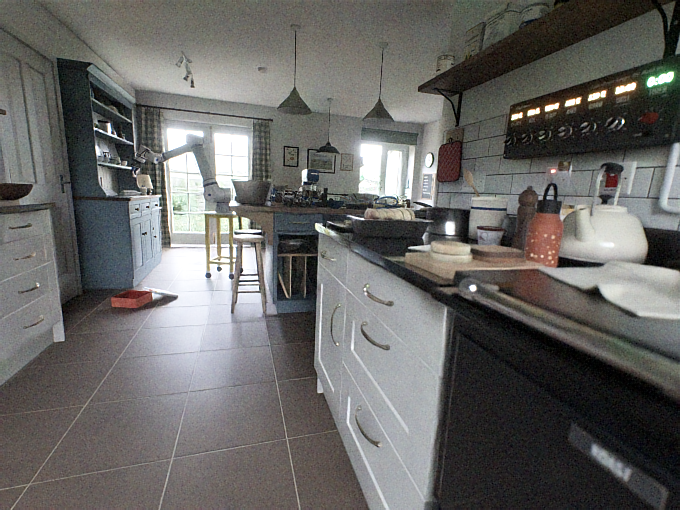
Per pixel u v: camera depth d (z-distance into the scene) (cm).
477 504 51.0
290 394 176.2
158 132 511.6
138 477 123.2
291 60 354.4
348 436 120.1
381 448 91.8
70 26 305.4
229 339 235.8
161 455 133.4
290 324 266.8
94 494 116.0
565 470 37.1
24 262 183.0
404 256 85.9
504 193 132.6
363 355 106.7
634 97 83.8
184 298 315.3
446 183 169.6
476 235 125.3
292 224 271.1
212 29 294.1
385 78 394.9
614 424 33.0
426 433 69.3
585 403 35.7
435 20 260.1
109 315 267.7
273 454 136.3
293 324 267.1
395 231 120.6
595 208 82.0
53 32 285.6
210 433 146.1
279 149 576.5
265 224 266.7
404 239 118.4
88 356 204.7
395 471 83.5
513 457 44.1
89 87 297.6
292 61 357.0
